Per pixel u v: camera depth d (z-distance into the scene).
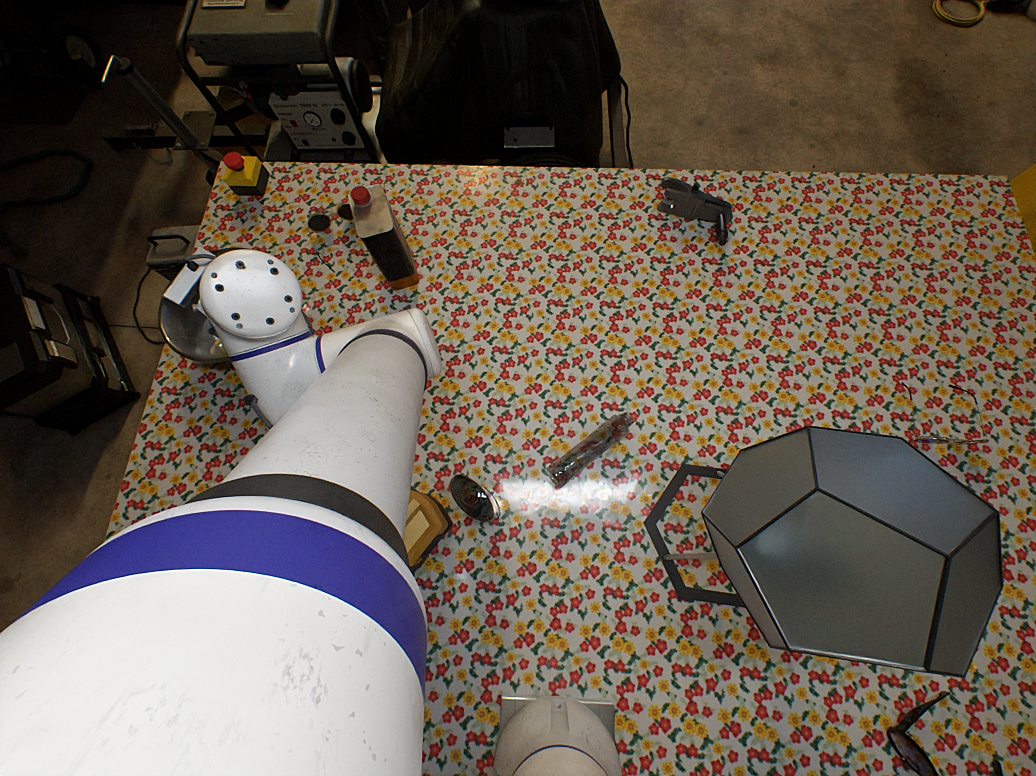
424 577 0.774
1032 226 1.651
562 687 0.720
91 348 1.605
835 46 2.174
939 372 0.868
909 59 2.139
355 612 0.125
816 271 0.941
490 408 0.864
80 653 0.090
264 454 0.209
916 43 2.170
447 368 0.891
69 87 2.152
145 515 0.815
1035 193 1.648
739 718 0.703
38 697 0.081
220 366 0.901
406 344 0.473
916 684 0.712
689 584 0.762
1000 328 0.894
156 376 0.897
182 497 0.824
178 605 0.103
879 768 0.680
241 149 2.051
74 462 1.622
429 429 0.853
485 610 0.756
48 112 2.133
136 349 1.755
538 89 1.339
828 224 0.975
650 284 0.939
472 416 0.860
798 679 0.717
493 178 1.030
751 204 0.995
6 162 2.054
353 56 2.217
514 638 0.743
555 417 0.856
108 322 1.793
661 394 0.866
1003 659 0.720
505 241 0.978
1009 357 0.875
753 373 0.875
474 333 0.913
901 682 0.713
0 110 2.153
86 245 1.907
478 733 0.703
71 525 1.555
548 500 0.809
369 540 0.154
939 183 1.002
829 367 0.876
